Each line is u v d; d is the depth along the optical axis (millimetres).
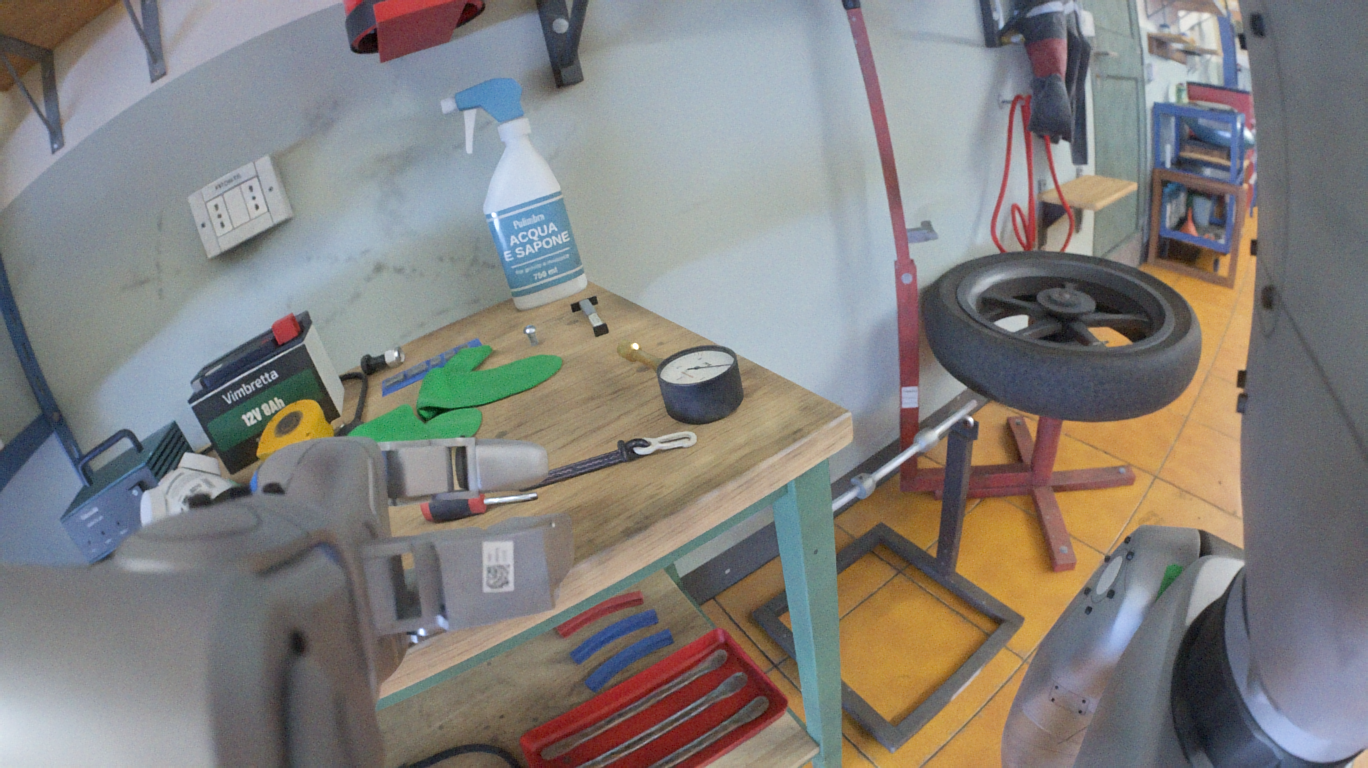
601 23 616
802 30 769
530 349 509
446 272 636
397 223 581
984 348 821
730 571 1115
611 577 263
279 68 428
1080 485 1088
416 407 419
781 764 553
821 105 840
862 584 1056
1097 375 690
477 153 603
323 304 561
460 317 665
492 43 557
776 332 956
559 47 575
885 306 1089
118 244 373
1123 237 1870
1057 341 928
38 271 296
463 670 263
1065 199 1201
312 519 93
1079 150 1177
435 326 651
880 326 1101
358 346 603
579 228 710
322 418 400
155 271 417
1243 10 58
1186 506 933
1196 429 1119
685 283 827
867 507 1247
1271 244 71
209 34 355
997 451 1297
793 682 895
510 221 566
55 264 313
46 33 164
